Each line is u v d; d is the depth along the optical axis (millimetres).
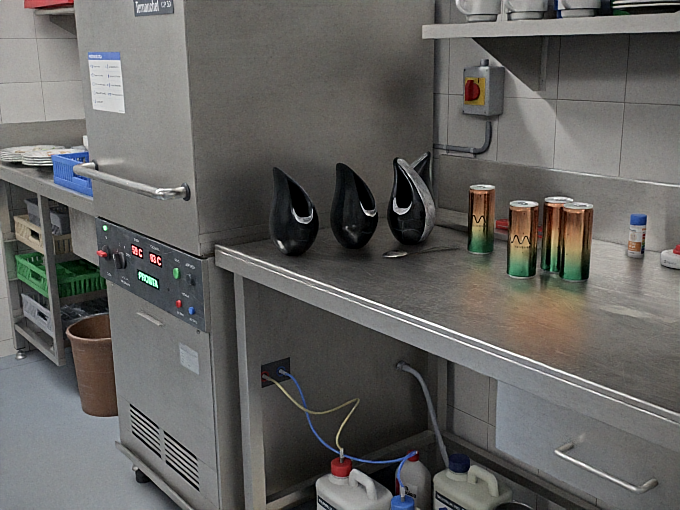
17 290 3455
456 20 2117
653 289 1480
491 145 2092
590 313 1355
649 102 1723
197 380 1973
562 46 1872
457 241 1863
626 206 1782
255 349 1871
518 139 2019
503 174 2047
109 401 2934
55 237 3000
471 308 1390
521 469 2128
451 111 2185
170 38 1756
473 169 2126
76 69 3515
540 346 1212
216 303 1868
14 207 3462
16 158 3178
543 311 1369
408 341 1336
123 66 1975
